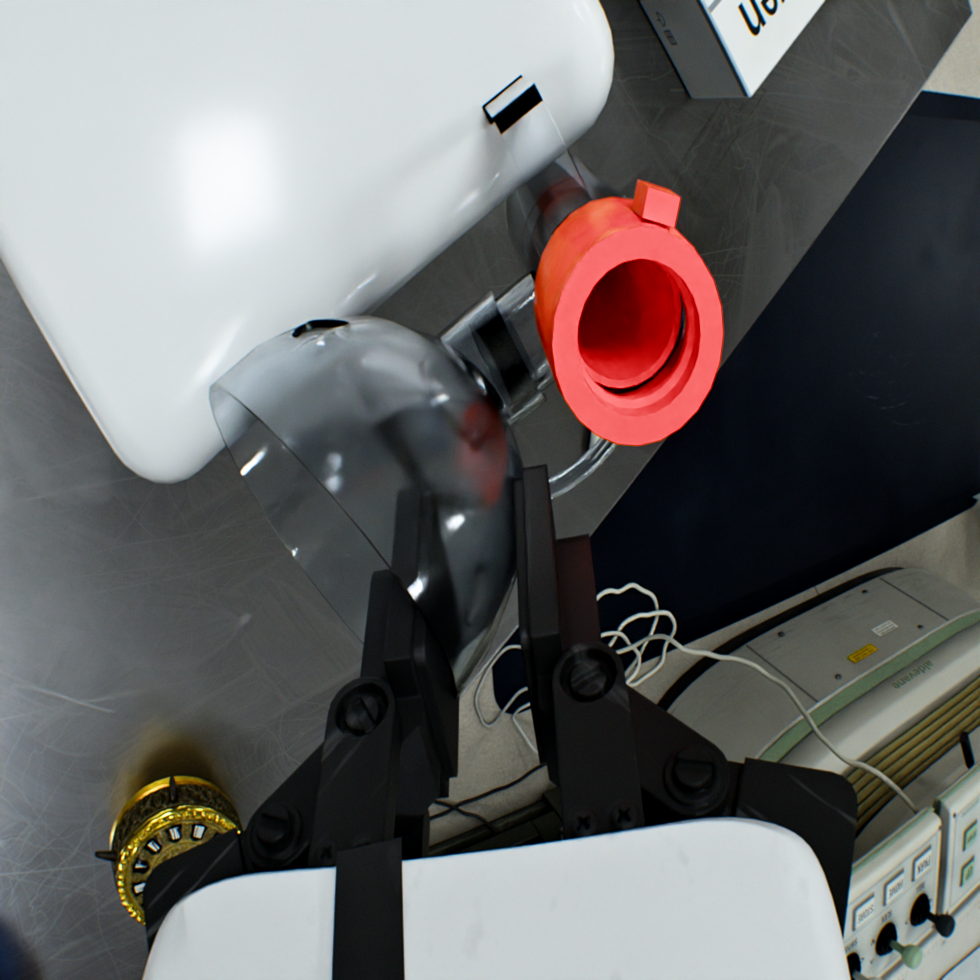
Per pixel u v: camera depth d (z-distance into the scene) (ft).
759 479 5.506
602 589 5.180
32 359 1.168
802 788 0.399
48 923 1.368
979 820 3.241
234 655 1.410
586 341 0.674
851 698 4.887
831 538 5.939
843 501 5.908
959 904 3.428
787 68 1.585
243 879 0.373
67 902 1.376
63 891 1.369
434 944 0.329
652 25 1.448
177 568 1.337
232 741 1.442
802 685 5.095
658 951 0.308
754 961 0.297
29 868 1.332
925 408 6.108
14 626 1.241
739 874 0.327
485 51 0.676
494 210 1.415
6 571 1.218
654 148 1.507
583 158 1.456
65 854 1.357
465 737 5.078
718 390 5.199
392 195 0.712
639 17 1.434
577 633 0.491
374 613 0.534
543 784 5.405
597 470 1.614
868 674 5.049
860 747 4.572
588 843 0.355
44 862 1.342
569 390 0.554
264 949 0.341
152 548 1.313
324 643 1.471
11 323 1.142
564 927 0.324
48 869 1.348
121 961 1.446
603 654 0.455
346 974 0.321
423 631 0.483
